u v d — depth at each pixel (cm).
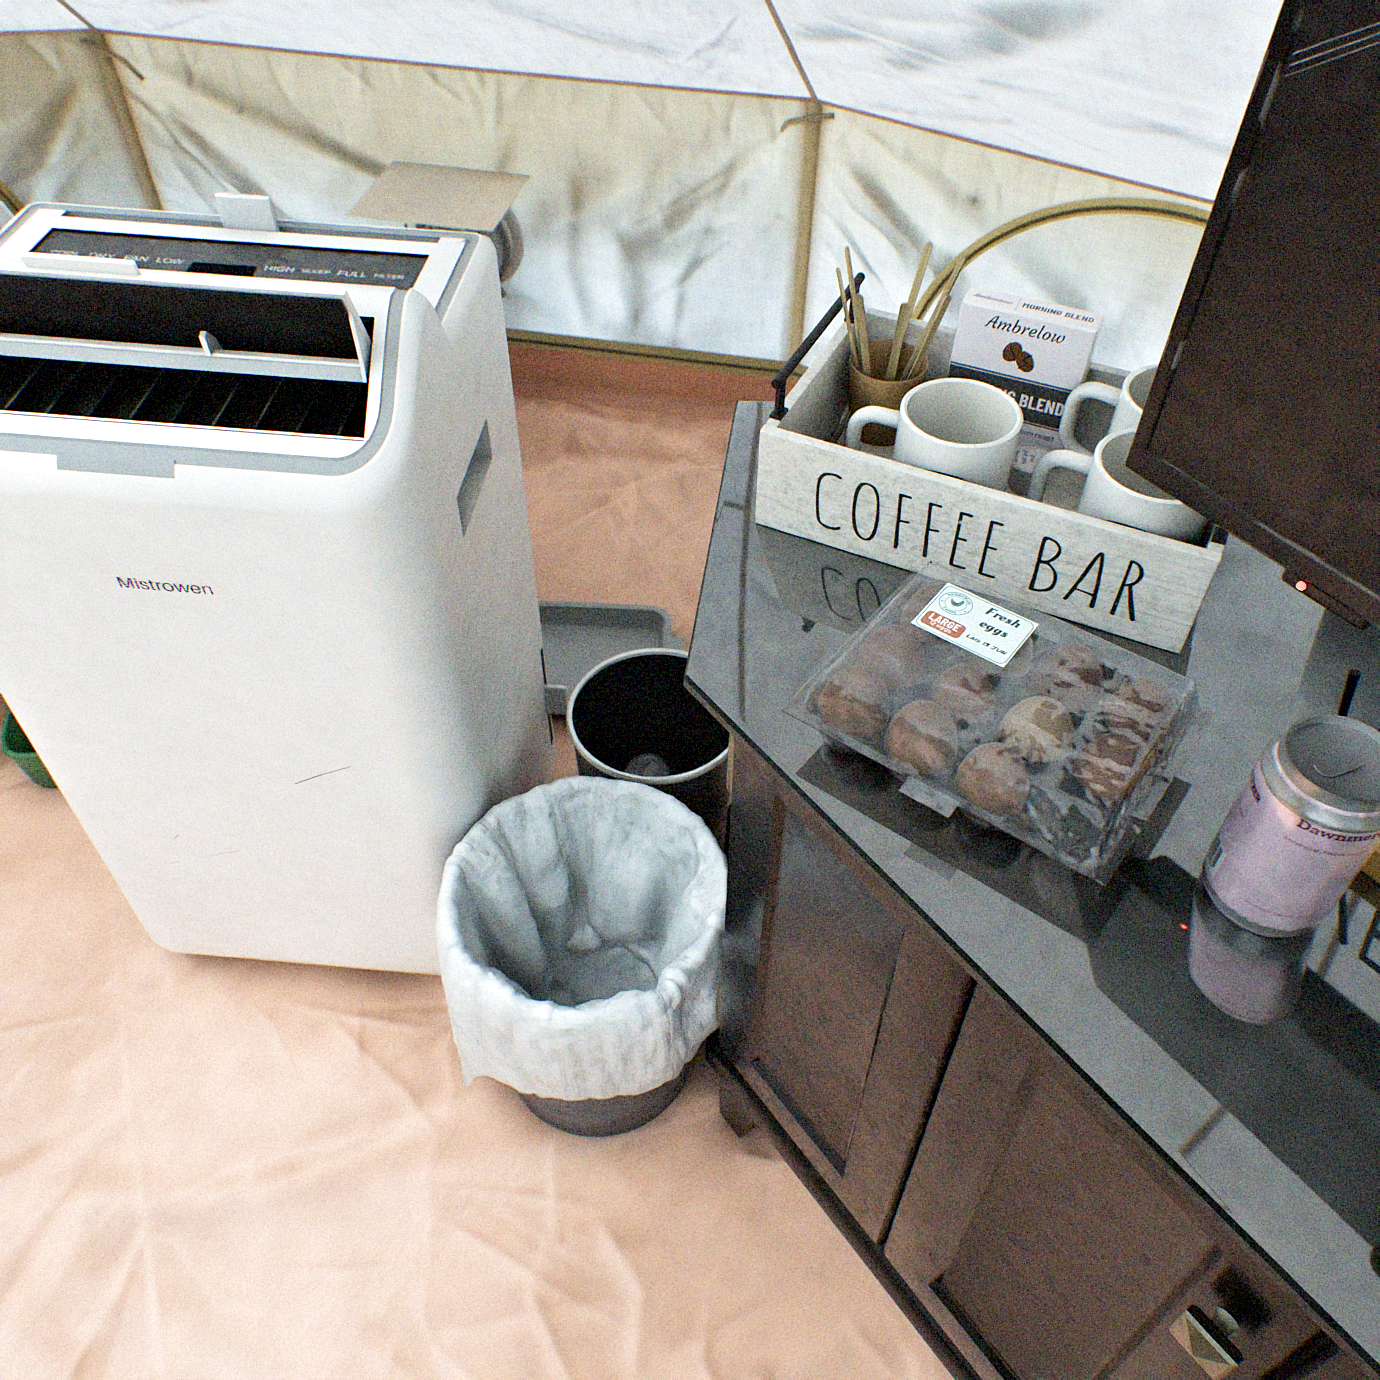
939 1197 90.5
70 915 151.5
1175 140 143.3
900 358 94.6
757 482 86.8
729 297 211.4
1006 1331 92.9
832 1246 125.6
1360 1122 59.1
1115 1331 78.5
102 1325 120.2
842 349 92.5
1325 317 53.7
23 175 211.9
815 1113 106.6
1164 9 112.2
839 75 169.8
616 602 191.8
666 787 132.9
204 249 107.3
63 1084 136.6
